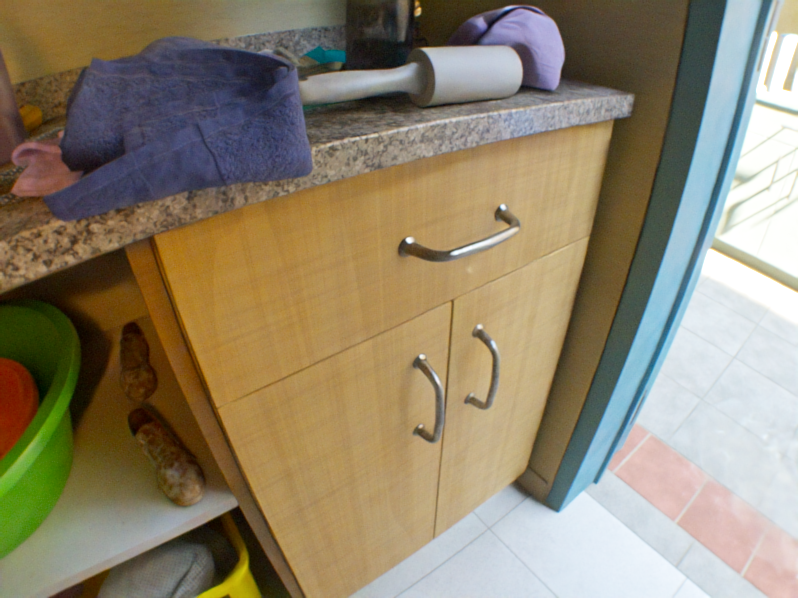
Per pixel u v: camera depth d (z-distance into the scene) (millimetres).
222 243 309
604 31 508
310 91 322
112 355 664
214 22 605
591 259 671
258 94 241
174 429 549
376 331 452
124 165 209
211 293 322
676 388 1276
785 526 865
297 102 241
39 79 484
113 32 525
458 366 579
